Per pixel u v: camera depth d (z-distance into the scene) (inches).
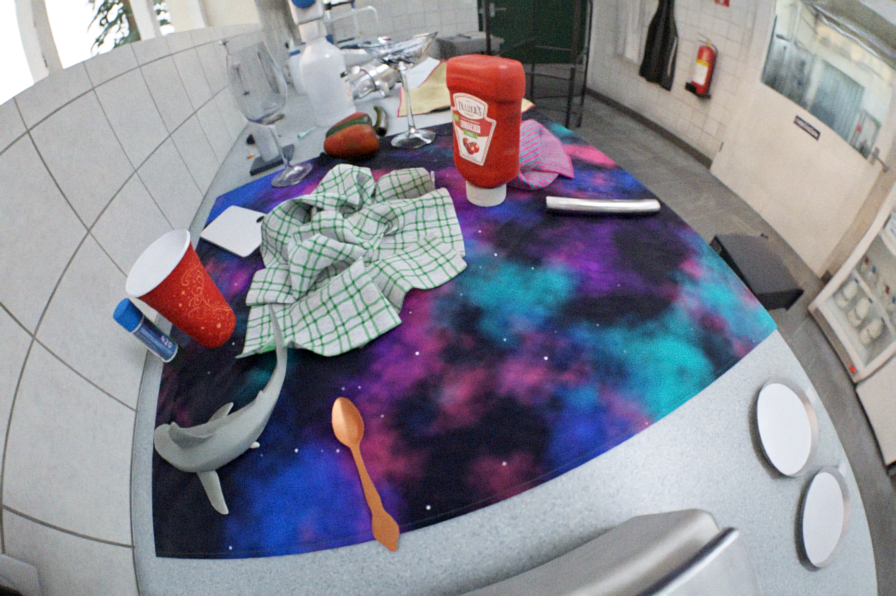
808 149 41.66
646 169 81.08
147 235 12.43
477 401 8.97
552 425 8.31
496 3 84.47
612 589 3.12
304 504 7.35
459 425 8.58
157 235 13.38
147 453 8.05
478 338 10.24
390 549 6.60
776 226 61.79
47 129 4.37
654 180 77.25
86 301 7.51
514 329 10.32
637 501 6.69
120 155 9.94
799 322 44.49
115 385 8.31
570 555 5.33
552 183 15.36
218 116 23.02
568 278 11.44
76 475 4.71
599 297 10.79
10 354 3.18
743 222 65.17
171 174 15.19
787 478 5.64
